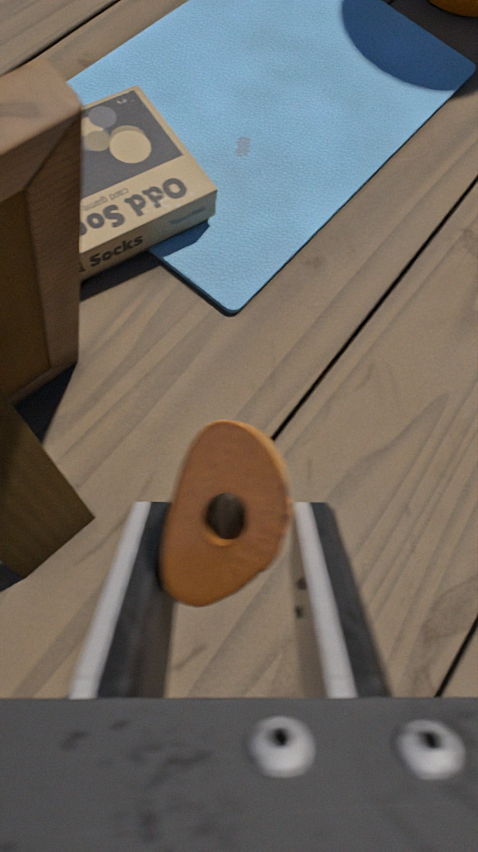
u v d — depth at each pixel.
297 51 0.430
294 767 0.054
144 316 0.339
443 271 0.385
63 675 0.268
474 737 0.058
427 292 0.377
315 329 0.354
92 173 0.329
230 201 0.372
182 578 0.095
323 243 0.377
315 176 0.390
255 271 0.356
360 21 0.452
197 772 0.055
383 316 0.365
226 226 0.364
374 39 0.447
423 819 0.051
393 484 0.326
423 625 0.301
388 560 0.311
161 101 0.392
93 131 0.338
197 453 0.094
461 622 0.305
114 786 0.053
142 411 0.318
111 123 0.342
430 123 0.431
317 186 0.387
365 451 0.331
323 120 0.409
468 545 0.320
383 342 0.358
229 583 0.095
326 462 0.325
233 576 0.095
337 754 0.056
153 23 0.424
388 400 0.345
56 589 0.280
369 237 0.385
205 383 0.330
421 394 0.349
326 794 0.053
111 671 0.078
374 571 0.307
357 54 0.438
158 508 0.120
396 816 0.051
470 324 0.373
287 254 0.364
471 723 0.060
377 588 0.304
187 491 0.095
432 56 0.451
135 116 0.346
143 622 0.088
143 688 0.079
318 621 0.088
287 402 0.334
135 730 0.058
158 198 0.329
